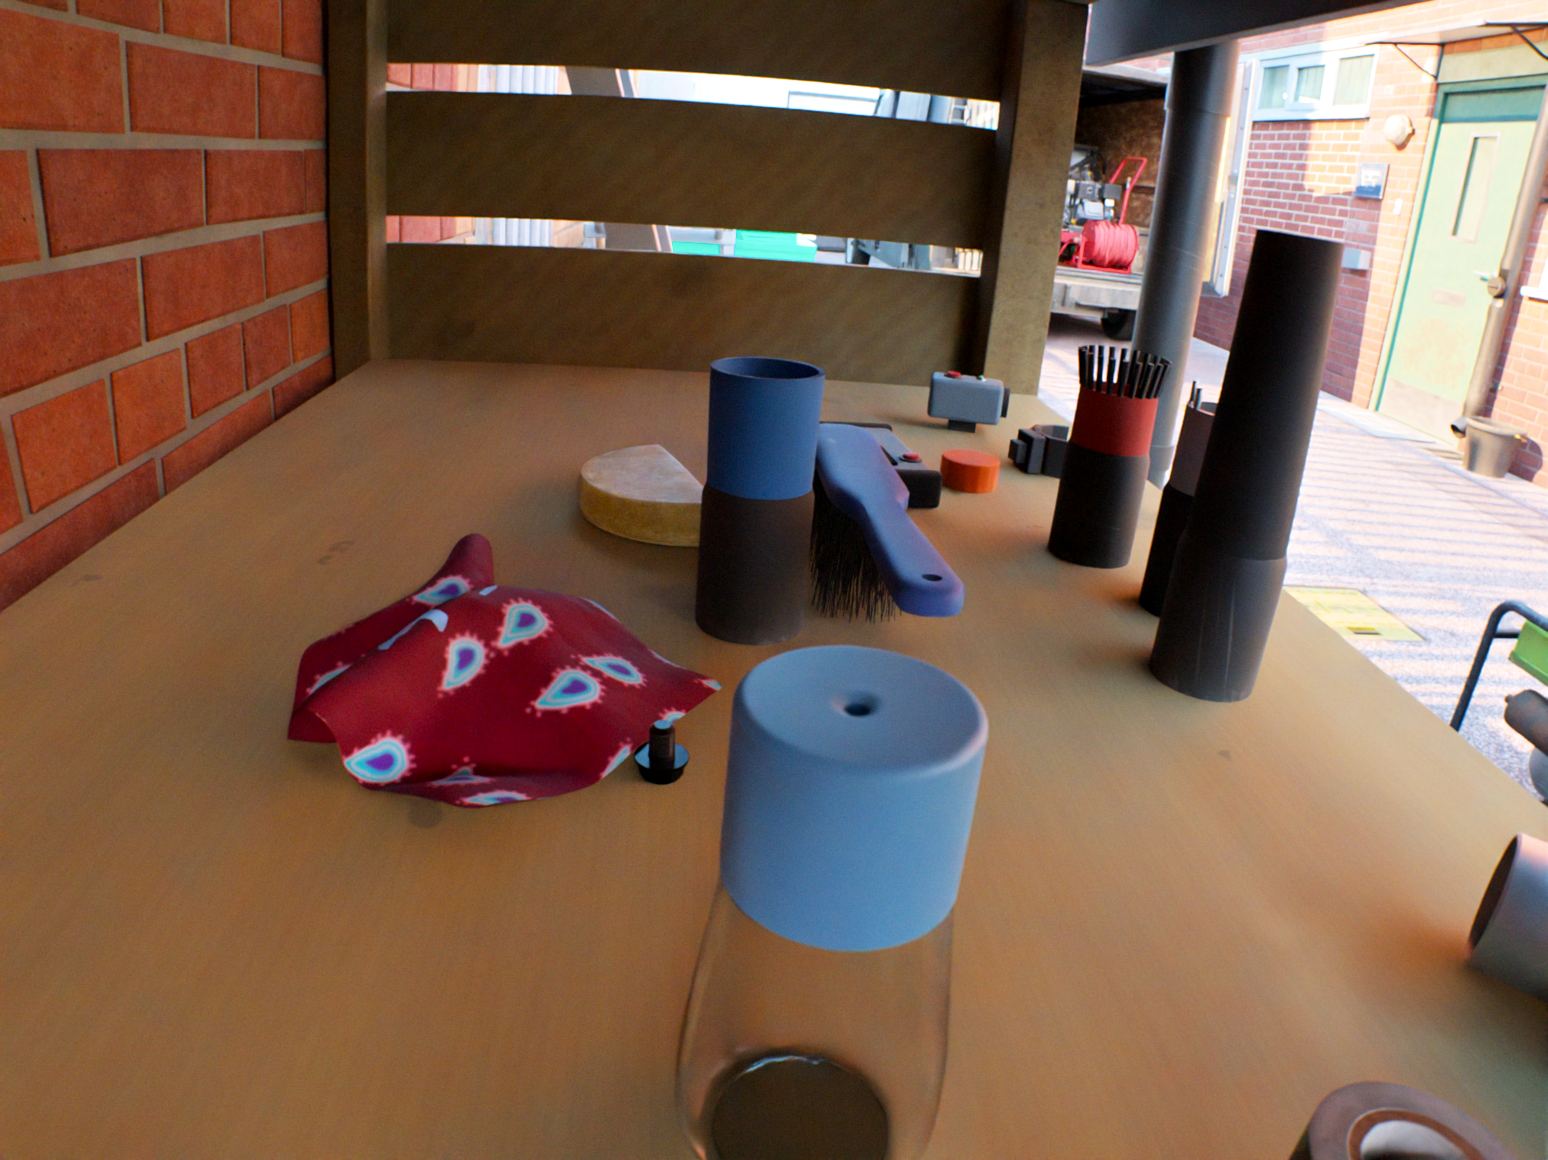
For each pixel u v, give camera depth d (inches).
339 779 14.11
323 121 37.92
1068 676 18.96
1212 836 14.30
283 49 33.33
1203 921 12.50
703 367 45.78
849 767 6.64
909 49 40.84
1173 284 41.36
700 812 14.22
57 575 19.52
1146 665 19.61
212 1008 9.87
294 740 14.90
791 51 40.67
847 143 42.29
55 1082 8.67
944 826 6.99
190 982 10.16
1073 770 15.87
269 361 35.19
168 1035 9.44
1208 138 38.91
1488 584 121.67
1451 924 12.42
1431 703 88.29
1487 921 11.94
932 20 40.40
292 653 17.45
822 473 21.73
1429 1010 10.91
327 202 39.55
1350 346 244.43
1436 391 213.77
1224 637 17.85
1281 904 12.84
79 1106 8.48
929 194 43.30
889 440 30.60
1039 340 43.31
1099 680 18.88
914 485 27.39
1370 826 14.62
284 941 10.98
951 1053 10.35
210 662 16.84
